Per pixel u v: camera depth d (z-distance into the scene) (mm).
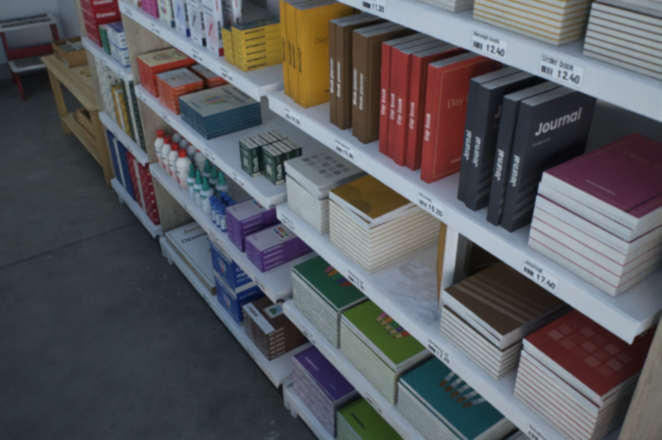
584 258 892
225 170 1853
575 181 884
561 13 797
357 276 1408
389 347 1485
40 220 3071
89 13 2583
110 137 2923
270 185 1729
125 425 2071
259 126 2032
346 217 1401
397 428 1485
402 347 1485
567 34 819
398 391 1463
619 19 737
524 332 1127
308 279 1689
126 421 2084
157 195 2612
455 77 1048
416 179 1146
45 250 2869
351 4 1111
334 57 1253
